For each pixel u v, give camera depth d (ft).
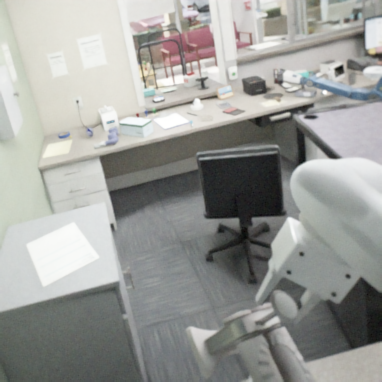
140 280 7.505
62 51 10.135
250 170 6.020
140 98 10.700
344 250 1.125
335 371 2.454
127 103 10.747
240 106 9.447
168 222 9.194
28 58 10.088
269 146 5.895
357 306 5.254
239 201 6.270
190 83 11.598
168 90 11.685
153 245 8.472
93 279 3.805
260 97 9.777
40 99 10.436
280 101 9.041
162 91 11.732
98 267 3.965
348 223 1.120
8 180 5.870
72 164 8.689
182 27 30.823
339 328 5.623
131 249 8.509
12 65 8.523
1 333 3.753
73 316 3.792
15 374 3.918
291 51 10.853
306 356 5.332
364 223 1.079
